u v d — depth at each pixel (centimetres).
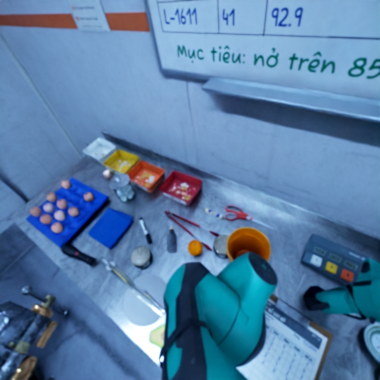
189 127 98.9
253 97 62.9
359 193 72.4
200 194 100.9
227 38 61.6
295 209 83.4
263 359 60.4
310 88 58.1
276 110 69.4
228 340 32.1
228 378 18.3
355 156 65.0
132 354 142.1
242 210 92.1
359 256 67.8
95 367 140.8
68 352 148.4
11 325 116.5
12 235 188.5
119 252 88.5
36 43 125.9
